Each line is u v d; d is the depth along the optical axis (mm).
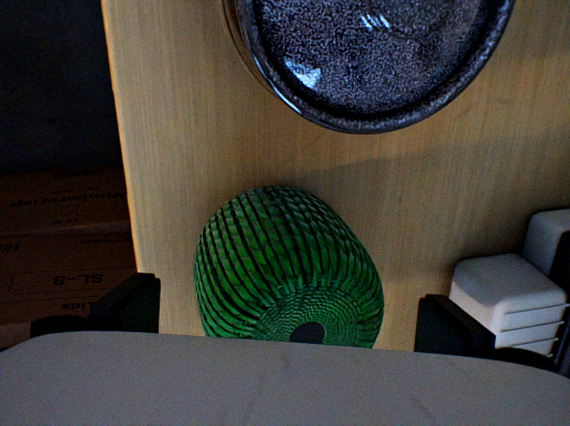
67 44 988
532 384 74
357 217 256
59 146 1070
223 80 209
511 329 249
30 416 52
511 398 66
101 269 759
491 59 236
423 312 147
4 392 58
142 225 228
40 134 1050
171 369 66
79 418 51
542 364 109
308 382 64
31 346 76
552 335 260
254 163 229
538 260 274
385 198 255
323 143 233
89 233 858
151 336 85
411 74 150
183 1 191
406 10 125
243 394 58
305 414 54
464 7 144
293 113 223
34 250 793
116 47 193
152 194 223
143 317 135
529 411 62
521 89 247
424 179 256
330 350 82
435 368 76
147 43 195
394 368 74
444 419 56
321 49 140
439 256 282
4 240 812
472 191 268
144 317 136
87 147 1086
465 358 86
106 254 800
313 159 235
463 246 284
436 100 159
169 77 203
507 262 274
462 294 274
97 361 69
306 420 52
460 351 116
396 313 294
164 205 227
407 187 256
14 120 1025
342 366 72
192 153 219
